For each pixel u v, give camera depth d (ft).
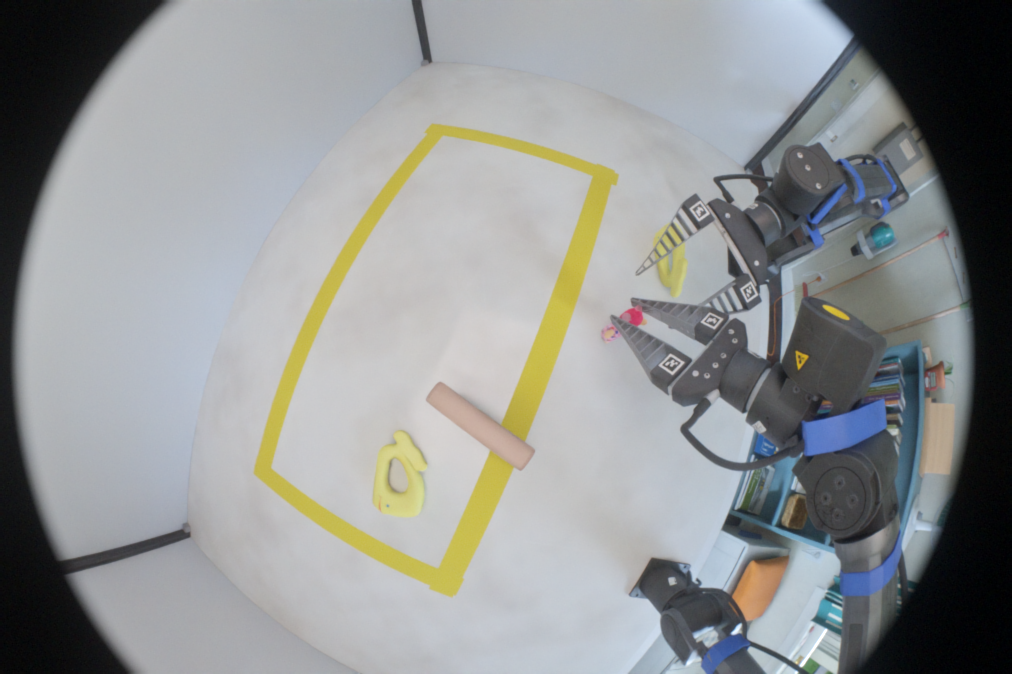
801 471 0.353
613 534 1.139
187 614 0.511
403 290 1.357
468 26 1.346
